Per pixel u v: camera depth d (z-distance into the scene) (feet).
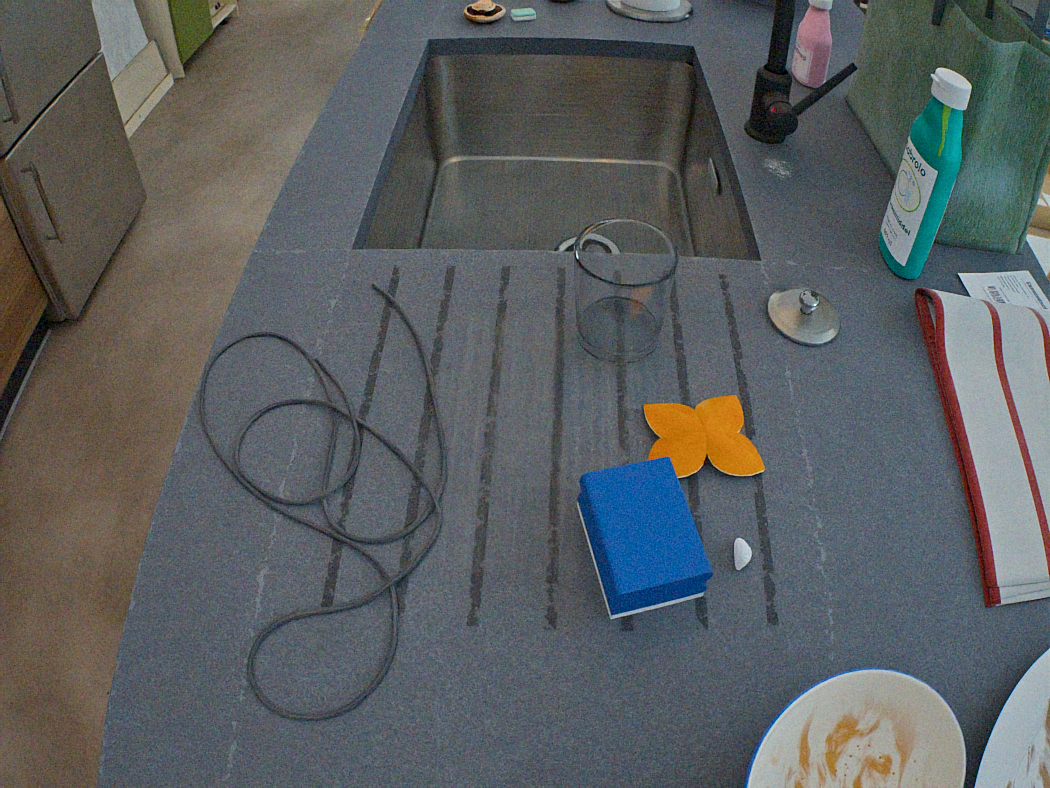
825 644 1.477
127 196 7.026
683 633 1.520
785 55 2.464
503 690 1.450
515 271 2.242
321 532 1.691
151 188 7.846
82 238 6.222
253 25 10.980
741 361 2.004
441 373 1.994
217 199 7.575
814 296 2.044
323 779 1.309
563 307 2.141
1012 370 1.936
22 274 5.520
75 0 5.146
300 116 8.637
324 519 1.714
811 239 2.344
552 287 2.195
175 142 8.506
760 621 1.527
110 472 5.309
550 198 3.649
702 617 1.541
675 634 1.520
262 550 1.657
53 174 5.535
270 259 2.313
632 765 1.334
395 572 1.628
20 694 3.973
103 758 1.274
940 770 1.105
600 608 1.567
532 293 2.181
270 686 1.440
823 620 1.515
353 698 1.433
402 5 3.700
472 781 1.319
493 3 3.458
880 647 1.456
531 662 1.490
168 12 8.893
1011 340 1.967
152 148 8.475
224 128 8.609
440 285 2.209
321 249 2.334
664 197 3.655
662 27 3.446
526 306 2.147
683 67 3.395
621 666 1.478
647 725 1.389
